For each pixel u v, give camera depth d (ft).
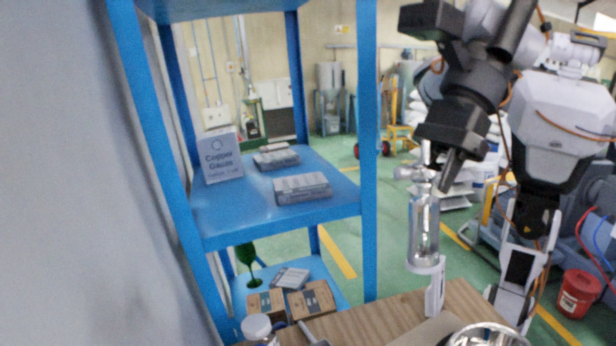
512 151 2.687
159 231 1.630
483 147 1.265
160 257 1.554
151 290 1.302
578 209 7.799
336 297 4.017
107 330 0.815
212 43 13.715
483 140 1.241
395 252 8.691
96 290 0.795
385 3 15.557
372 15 1.428
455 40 1.028
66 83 0.704
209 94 15.532
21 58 0.484
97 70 0.948
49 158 0.611
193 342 1.838
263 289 4.136
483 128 1.279
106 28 1.055
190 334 1.818
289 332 2.475
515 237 7.918
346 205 2.244
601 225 7.308
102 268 0.859
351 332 2.480
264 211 2.189
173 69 2.439
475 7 1.038
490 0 1.028
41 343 0.506
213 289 2.196
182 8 1.693
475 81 1.158
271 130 16.655
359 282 7.747
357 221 9.968
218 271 4.079
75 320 0.654
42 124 0.580
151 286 1.314
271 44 15.052
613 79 2.153
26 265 0.496
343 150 16.052
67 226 0.680
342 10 15.088
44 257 0.563
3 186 0.439
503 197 7.988
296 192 2.226
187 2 1.565
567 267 8.025
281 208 2.214
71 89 0.736
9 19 0.430
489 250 8.911
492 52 1.099
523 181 2.821
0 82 0.421
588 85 2.130
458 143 1.253
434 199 1.441
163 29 2.156
